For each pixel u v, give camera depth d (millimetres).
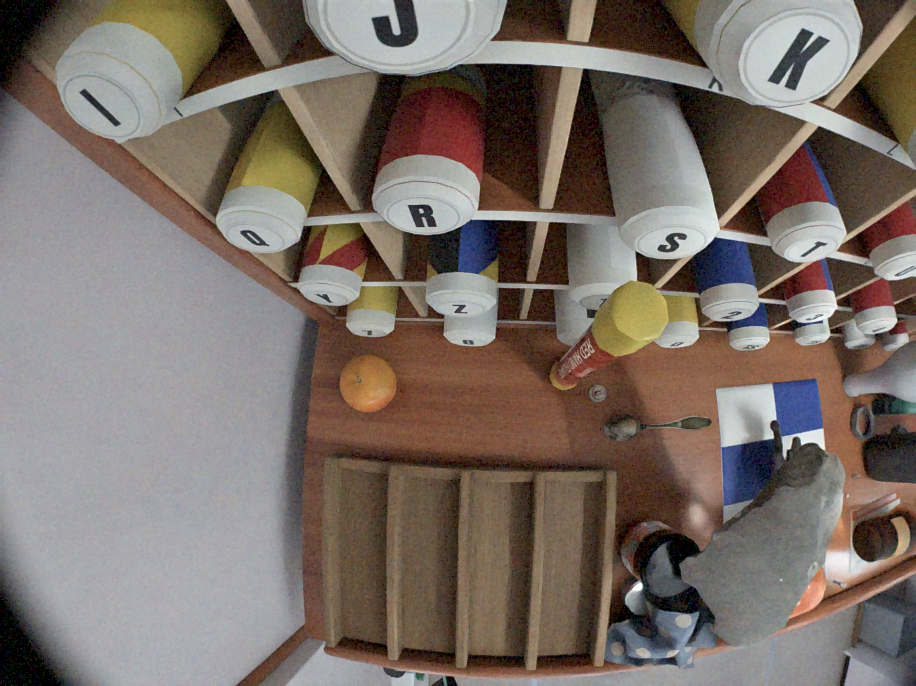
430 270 250
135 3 52
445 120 150
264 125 156
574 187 193
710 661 942
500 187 193
